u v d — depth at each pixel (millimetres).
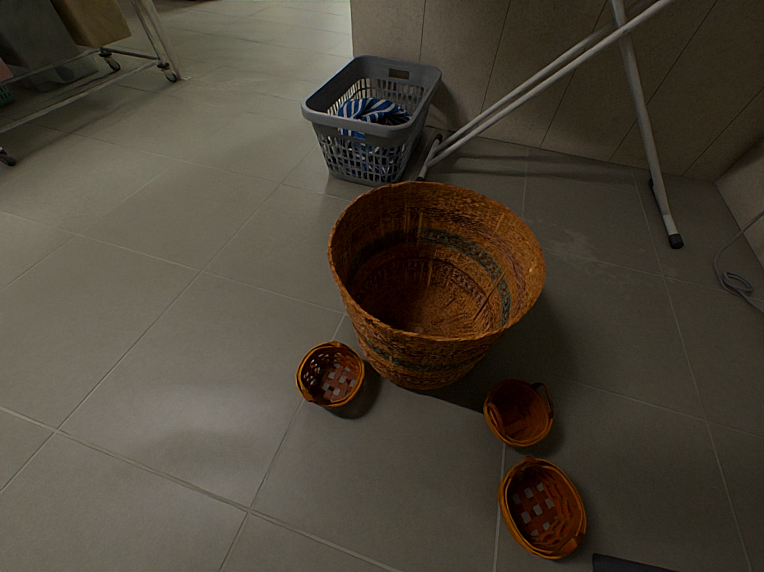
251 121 1424
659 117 1184
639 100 886
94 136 1284
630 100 1170
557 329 829
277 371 722
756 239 1053
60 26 1199
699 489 619
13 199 1030
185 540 534
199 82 1649
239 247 950
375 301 844
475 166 1289
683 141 1221
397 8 1165
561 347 797
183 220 1010
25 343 733
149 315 794
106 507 556
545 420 619
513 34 1123
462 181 1219
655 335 833
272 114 1474
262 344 761
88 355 723
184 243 949
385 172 1090
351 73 1251
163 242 948
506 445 650
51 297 812
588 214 1133
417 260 816
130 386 685
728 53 1001
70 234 949
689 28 984
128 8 2390
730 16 941
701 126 1168
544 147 1393
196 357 733
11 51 1122
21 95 1466
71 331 757
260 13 2484
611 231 1082
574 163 1342
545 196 1187
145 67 1478
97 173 1136
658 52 1048
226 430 641
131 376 698
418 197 672
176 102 1500
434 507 580
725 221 1148
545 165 1320
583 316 859
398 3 1152
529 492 602
